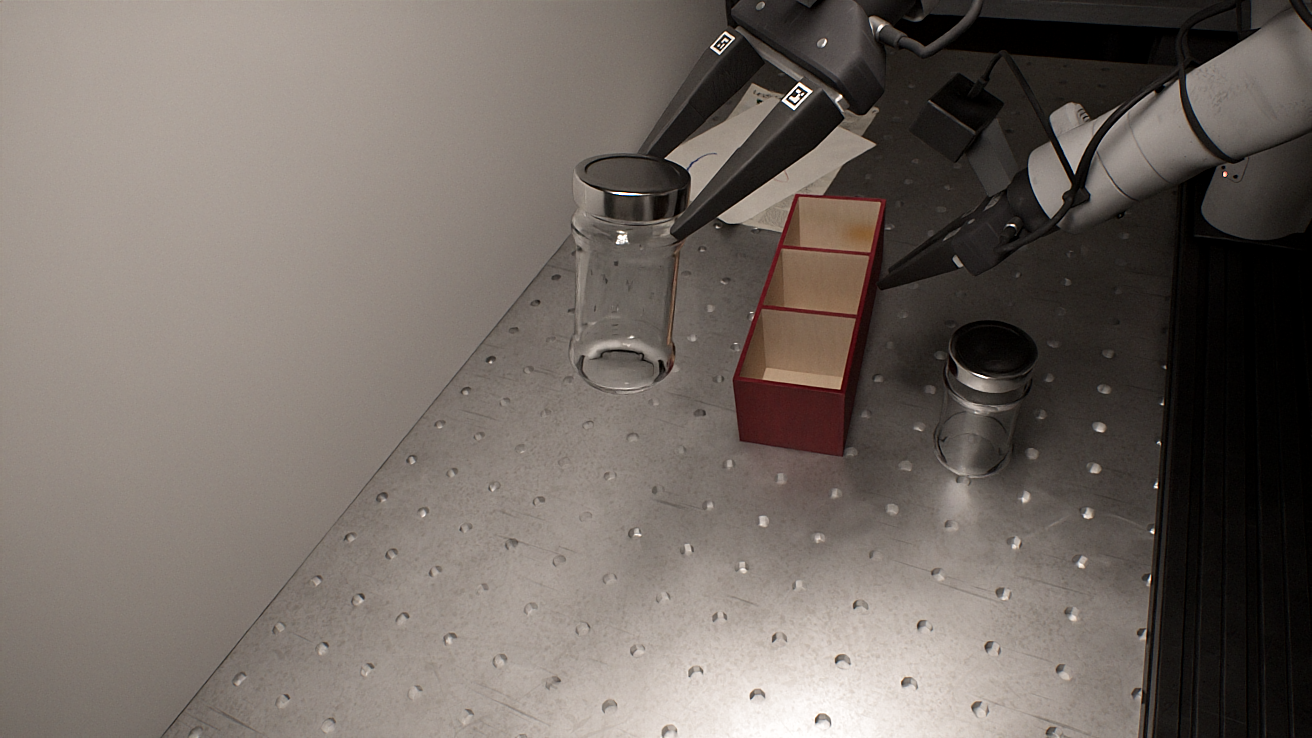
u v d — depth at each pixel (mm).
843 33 429
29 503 541
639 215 459
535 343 955
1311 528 629
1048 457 748
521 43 911
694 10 1286
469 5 821
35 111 495
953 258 654
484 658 687
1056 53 2137
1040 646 629
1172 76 520
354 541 791
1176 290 850
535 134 973
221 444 669
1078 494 717
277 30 632
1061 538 690
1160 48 1511
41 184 506
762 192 1101
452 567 755
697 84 502
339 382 774
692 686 646
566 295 1008
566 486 803
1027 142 1101
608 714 652
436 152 826
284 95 651
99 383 566
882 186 1076
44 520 552
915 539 709
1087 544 682
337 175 718
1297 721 530
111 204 548
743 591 698
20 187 496
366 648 709
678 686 648
